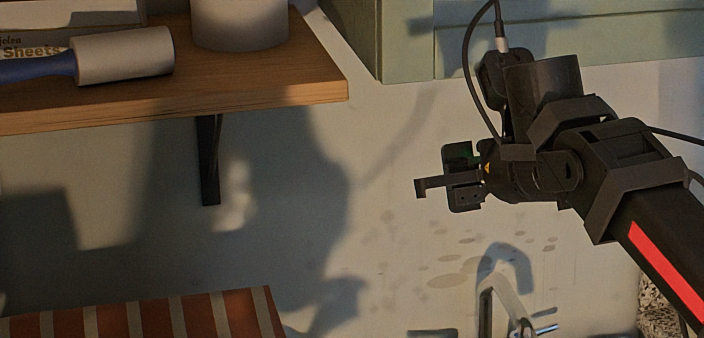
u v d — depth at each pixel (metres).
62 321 1.450
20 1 1.330
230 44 1.435
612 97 1.869
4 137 1.538
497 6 1.104
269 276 1.758
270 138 1.682
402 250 1.827
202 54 1.426
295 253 1.760
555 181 0.992
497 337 1.951
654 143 0.977
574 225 1.928
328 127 1.709
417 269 1.848
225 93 1.325
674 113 1.923
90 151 1.589
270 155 1.691
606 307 2.012
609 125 0.984
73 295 1.652
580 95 1.038
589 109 1.015
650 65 1.874
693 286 0.889
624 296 2.018
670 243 0.904
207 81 1.348
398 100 1.735
